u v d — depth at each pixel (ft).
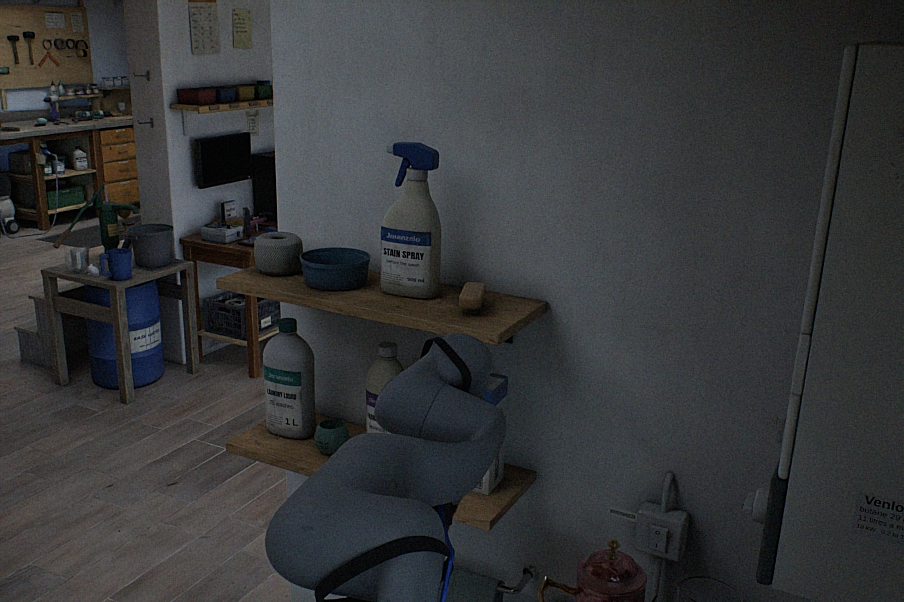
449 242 5.229
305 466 5.341
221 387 15.648
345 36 5.188
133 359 15.270
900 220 2.749
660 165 4.534
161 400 15.063
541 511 5.428
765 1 4.109
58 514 11.599
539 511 5.435
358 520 2.294
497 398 4.954
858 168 2.765
